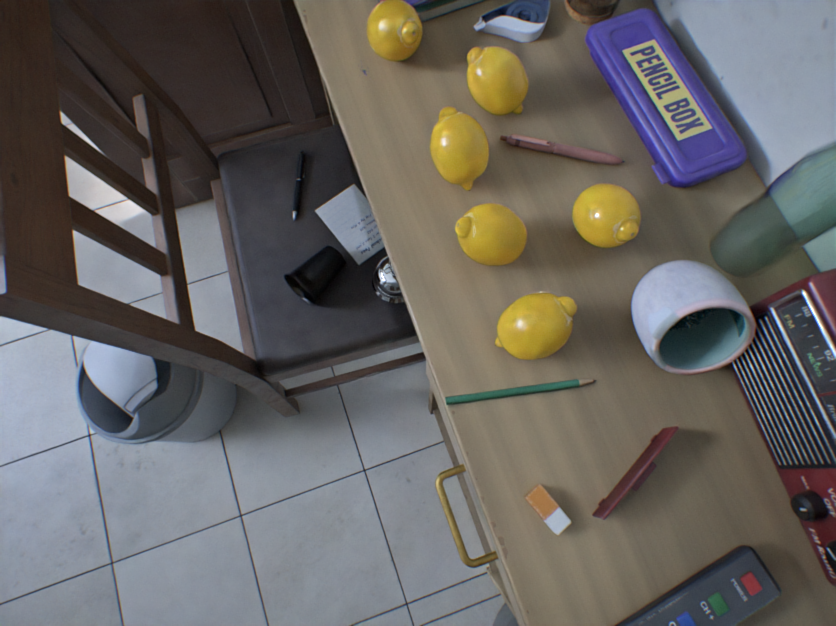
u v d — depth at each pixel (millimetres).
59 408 1266
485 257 505
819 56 470
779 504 480
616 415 504
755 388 474
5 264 403
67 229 494
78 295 471
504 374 517
